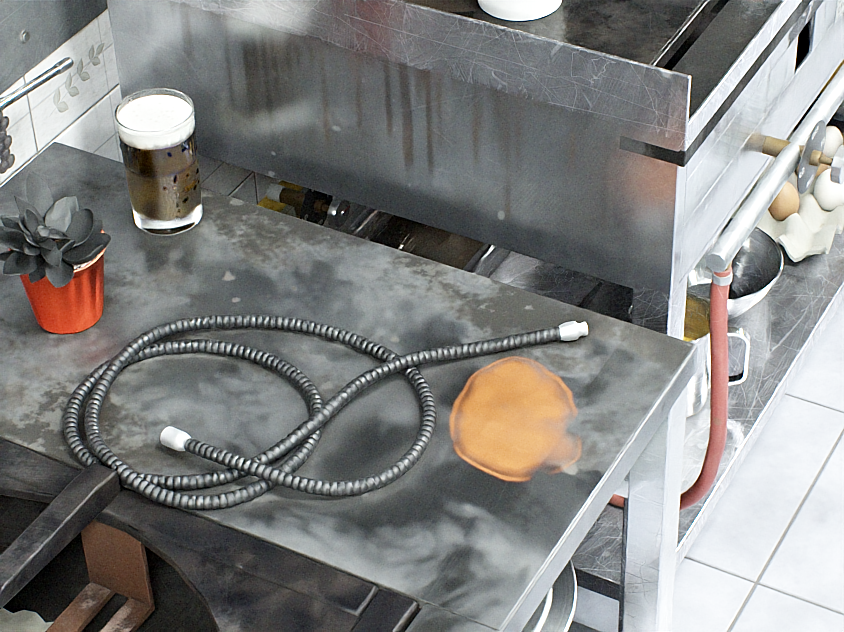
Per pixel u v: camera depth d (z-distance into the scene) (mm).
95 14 2198
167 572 1900
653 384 1840
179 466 1778
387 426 1809
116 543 1785
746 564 2485
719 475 2333
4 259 1856
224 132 2098
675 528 2024
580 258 1955
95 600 1826
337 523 1719
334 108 2001
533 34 1920
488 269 2593
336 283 1966
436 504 1733
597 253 1940
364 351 1882
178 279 1979
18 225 1898
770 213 2662
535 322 1912
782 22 1968
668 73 1777
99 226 1907
